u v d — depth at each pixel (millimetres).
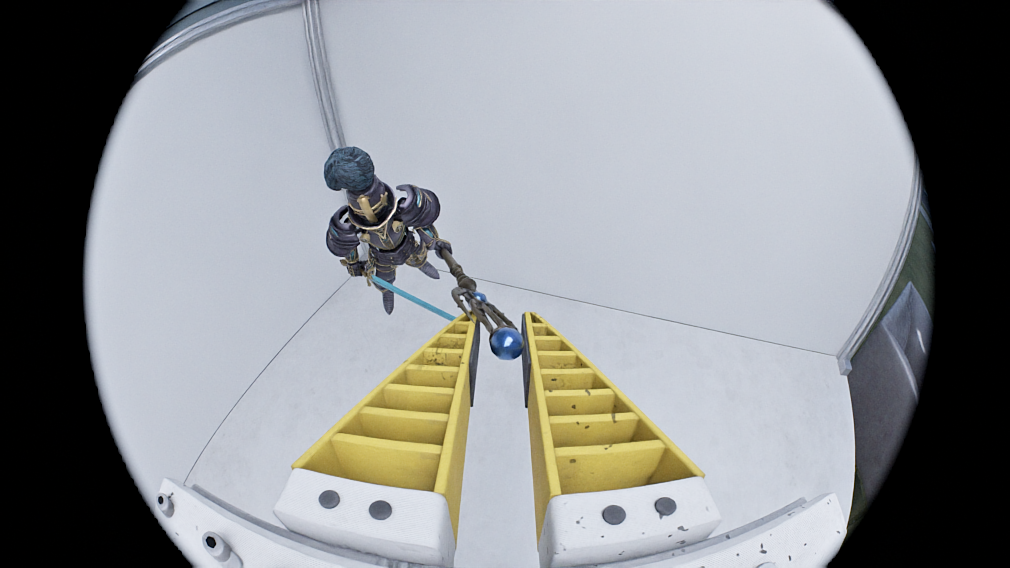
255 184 546
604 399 89
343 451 67
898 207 282
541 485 67
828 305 483
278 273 651
